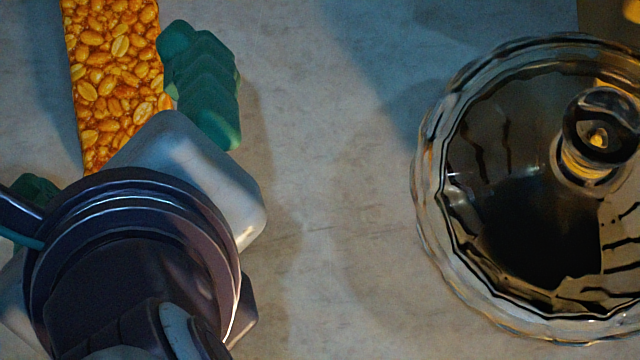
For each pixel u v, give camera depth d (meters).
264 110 0.780
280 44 0.790
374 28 0.795
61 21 0.790
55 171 0.766
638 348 0.751
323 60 0.789
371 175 0.772
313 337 0.746
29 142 0.770
